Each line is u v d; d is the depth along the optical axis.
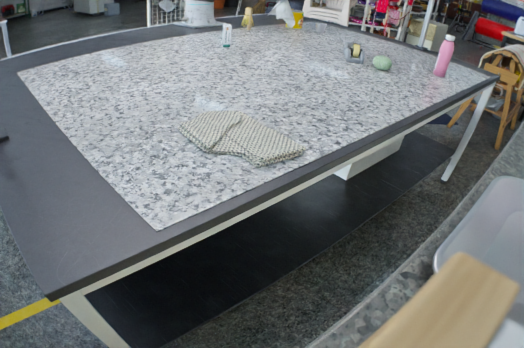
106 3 5.483
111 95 0.829
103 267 0.408
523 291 0.191
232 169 0.600
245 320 1.082
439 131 2.332
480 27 5.376
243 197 0.545
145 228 0.474
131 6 6.453
